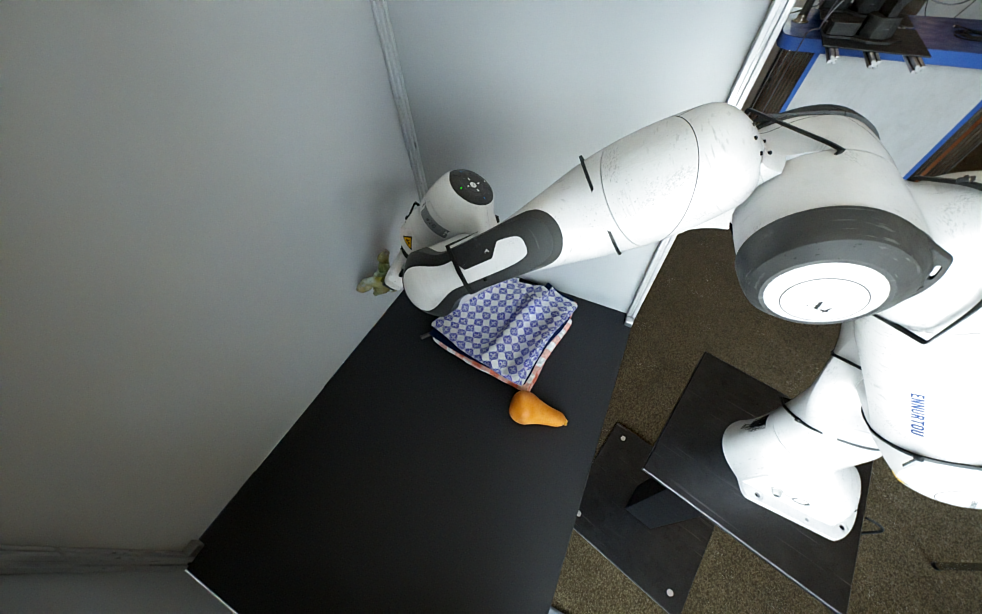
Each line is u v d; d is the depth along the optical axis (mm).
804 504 602
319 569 584
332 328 750
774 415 589
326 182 613
